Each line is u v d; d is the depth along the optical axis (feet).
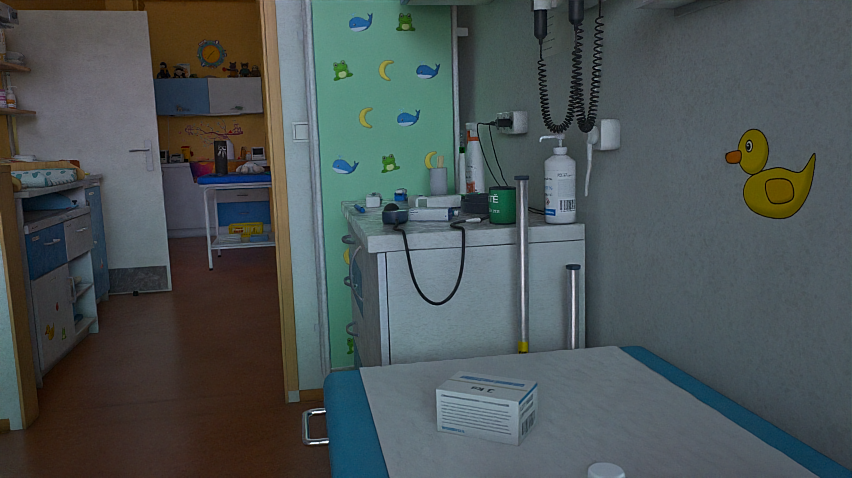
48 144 16.201
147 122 16.497
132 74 16.298
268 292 16.660
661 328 4.432
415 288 5.088
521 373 3.947
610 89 4.944
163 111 26.530
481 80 8.256
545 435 3.133
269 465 7.816
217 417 9.225
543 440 3.078
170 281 17.092
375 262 5.152
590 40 5.226
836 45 2.906
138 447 8.410
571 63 5.599
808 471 2.753
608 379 3.807
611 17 4.870
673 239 4.228
